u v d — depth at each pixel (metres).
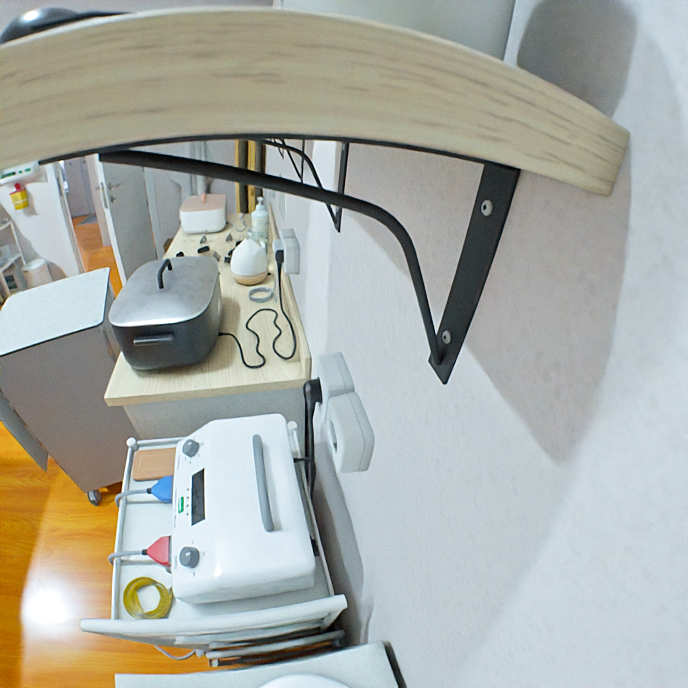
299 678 0.287
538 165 0.071
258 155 2.158
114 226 1.680
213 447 0.543
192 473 0.525
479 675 0.160
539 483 0.128
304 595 0.481
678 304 0.067
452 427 0.200
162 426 0.730
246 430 0.583
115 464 1.099
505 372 0.149
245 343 0.819
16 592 0.703
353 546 0.513
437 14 0.056
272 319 0.915
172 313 0.621
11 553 0.811
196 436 0.583
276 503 0.480
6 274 1.955
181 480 0.530
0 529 0.864
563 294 0.111
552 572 0.116
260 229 1.266
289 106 0.051
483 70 0.053
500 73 0.053
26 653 0.548
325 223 0.480
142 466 0.612
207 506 0.460
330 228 0.453
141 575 0.448
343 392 0.408
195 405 0.718
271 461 0.540
